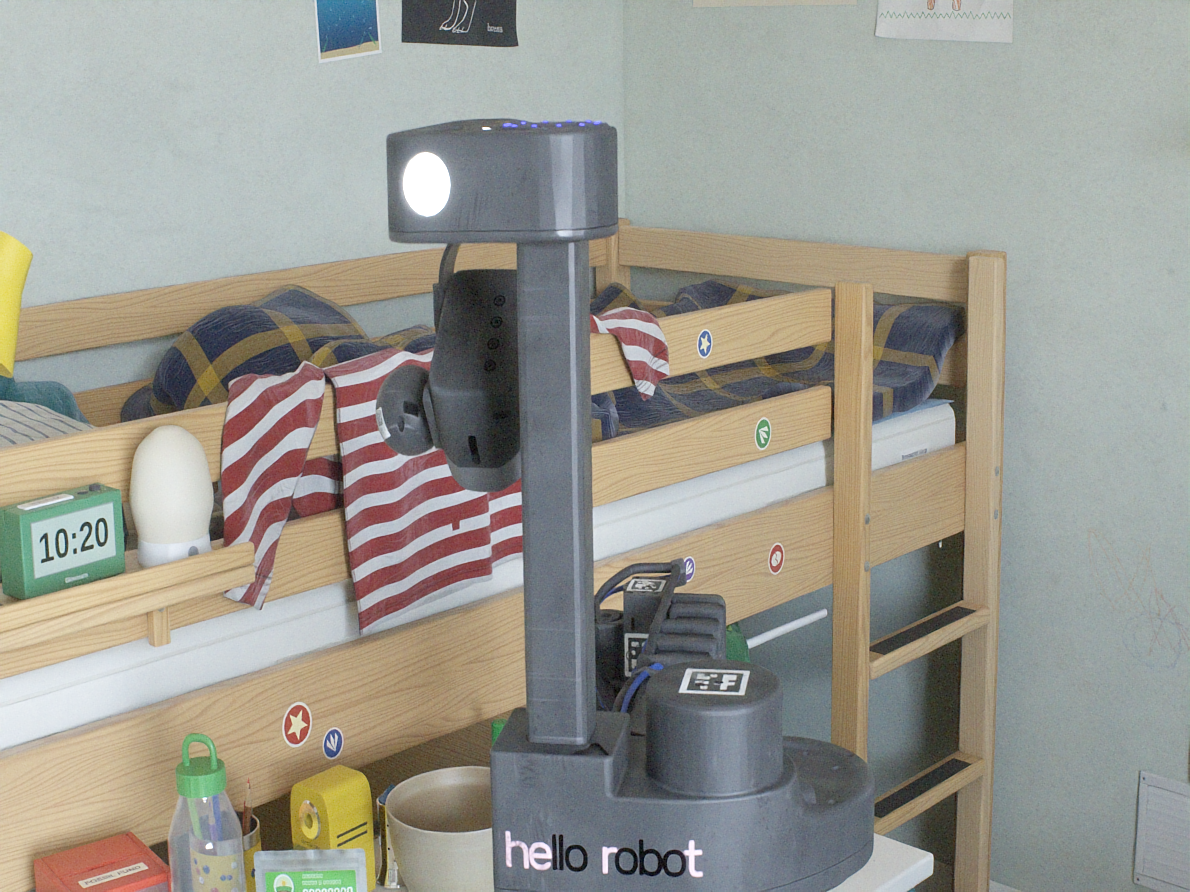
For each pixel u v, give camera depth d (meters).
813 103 3.265
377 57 3.147
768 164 3.364
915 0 3.065
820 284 3.176
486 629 2.136
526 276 0.973
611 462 2.272
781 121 3.327
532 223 0.951
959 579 3.153
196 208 2.899
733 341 2.429
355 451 1.951
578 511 0.990
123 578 1.589
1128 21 2.765
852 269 3.118
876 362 2.938
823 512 2.621
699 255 3.385
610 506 2.345
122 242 2.801
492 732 2.037
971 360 2.868
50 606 1.534
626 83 3.614
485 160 0.950
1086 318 2.895
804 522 2.588
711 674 1.035
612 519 2.336
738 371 2.910
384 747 2.034
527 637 1.007
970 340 2.864
